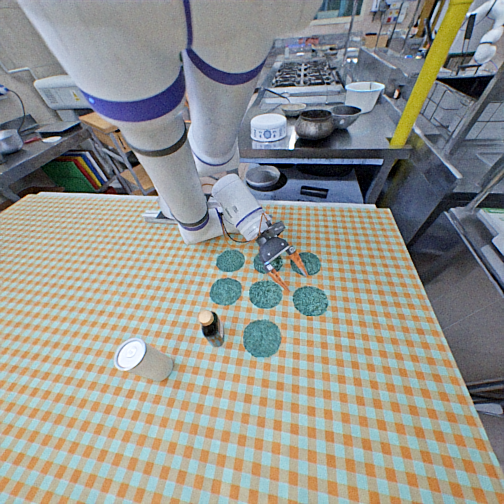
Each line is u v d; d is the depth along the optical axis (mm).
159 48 206
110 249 815
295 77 2472
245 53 249
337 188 1606
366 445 401
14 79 1804
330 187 1622
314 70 2601
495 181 657
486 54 1934
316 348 523
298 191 1617
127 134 293
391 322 552
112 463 410
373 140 1159
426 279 838
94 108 249
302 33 5045
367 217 830
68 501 381
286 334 551
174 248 793
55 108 2032
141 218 934
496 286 573
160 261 754
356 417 430
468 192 801
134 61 200
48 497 386
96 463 412
